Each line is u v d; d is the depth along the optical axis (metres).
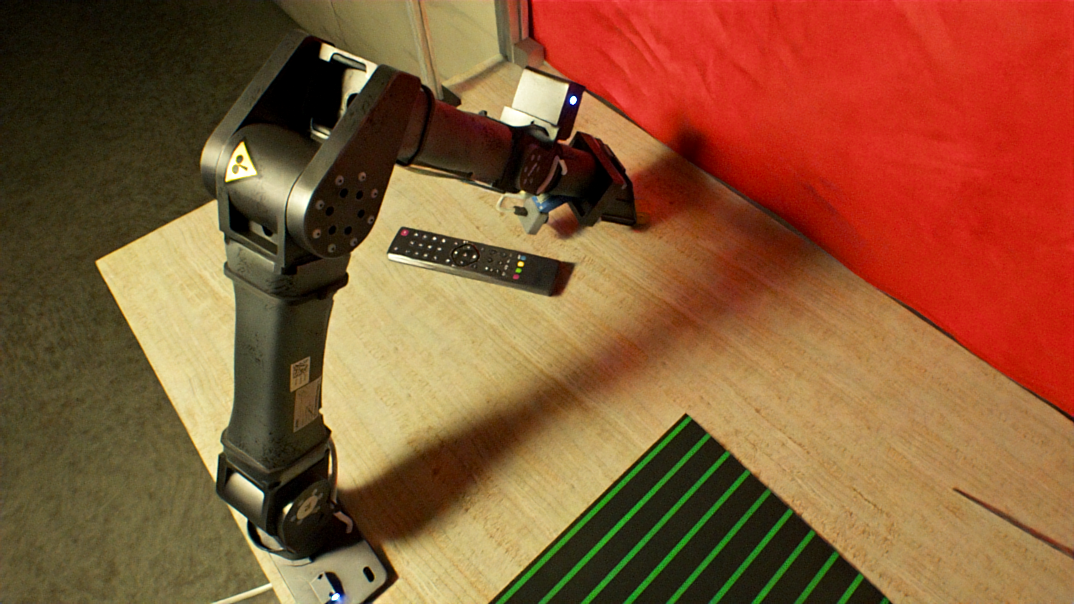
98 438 1.364
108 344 1.509
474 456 0.588
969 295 0.617
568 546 0.535
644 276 0.715
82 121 2.017
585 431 0.602
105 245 1.698
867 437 0.596
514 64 0.964
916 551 0.534
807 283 0.706
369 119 0.316
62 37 2.312
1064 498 0.560
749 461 0.583
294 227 0.312
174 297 0.703
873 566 0.527
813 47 0.593
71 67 2.197
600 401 0.621
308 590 0.511
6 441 1.362
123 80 2.148
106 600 1.170
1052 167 0.491
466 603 0.513
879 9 0.526
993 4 0.455
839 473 0.575
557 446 0.593
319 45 0.347
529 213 0.694
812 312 0.683
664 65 0.760
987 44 0.472
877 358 0.647
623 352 0.655
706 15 0.664
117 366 1.472
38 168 1.886
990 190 0.538
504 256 0.707
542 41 0.944
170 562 1.210
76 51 2.256
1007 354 0.618
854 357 0.648
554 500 0.563
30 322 1.549
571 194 0.665
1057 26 0.431
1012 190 0.525
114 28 2.345
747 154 0.744
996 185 0.532
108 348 1.502
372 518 0.555
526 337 0.667
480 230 0.759
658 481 0.568
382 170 0.345
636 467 0.576
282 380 0.379
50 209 1.782
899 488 0.566
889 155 0.594
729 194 0.792
